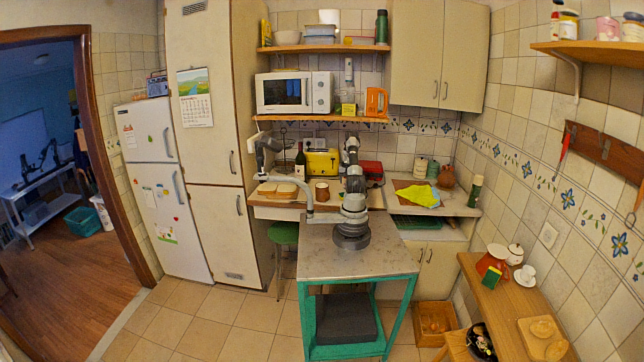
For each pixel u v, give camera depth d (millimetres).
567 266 596
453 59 1204
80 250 2093
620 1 213
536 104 805
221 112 1231
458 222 1597
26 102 2143
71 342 1079
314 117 1399
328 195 1375
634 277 282
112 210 1440
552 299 638
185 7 986
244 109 1329
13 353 331
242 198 1447
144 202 1590
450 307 1530
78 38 904
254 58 1375
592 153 494
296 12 1474
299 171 1561
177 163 1411
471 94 1272
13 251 1709
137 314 1522
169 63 1133
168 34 1059
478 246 1321
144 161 1436
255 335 1515
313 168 1749
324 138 1842
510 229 1011
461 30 1120
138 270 1697
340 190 1574
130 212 1590
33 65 1846
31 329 965
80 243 2207
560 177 682
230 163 1306
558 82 642
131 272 1936
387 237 1123
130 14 1249
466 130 1559
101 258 2041
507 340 564
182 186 1475
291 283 1994
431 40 1179
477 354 734
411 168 1869
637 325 218
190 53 1102
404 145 1799
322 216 1026
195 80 1155
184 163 1395
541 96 764
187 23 1029
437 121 1684
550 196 738
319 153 1704
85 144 1288
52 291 1444
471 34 1119
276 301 1810
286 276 2069
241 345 1431
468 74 1225
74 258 1950
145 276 1723
